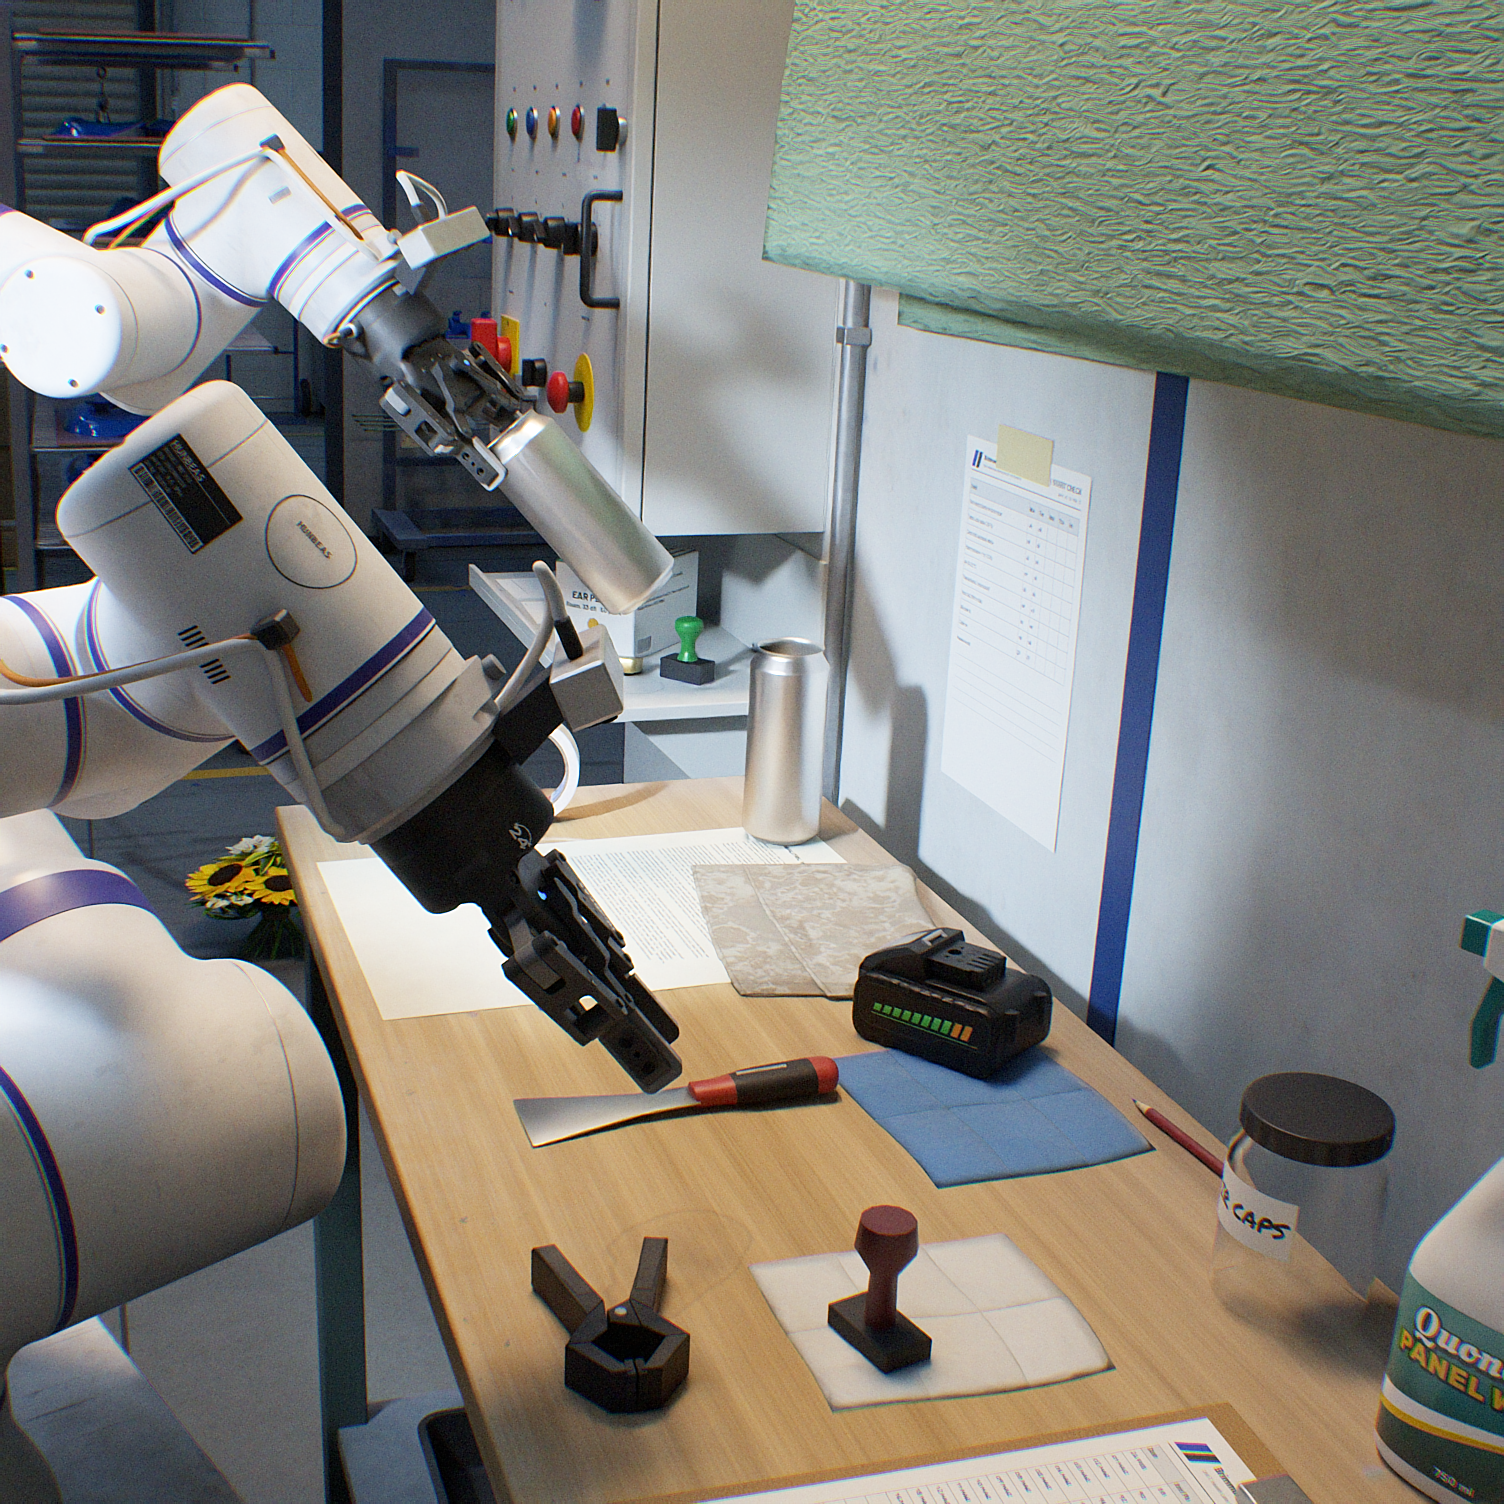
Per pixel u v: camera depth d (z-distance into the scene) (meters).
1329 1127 0.927
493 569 6.631
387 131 6.347
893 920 1.438
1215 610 1.251
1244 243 0.976
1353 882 1.127
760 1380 0.898
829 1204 1.055
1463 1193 1.044
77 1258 0.898
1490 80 0.806
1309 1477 0.840
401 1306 2.419
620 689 0.823
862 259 1.410
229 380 9.812
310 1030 1.012
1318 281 0.921
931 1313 0.956
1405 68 0.857
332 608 0.787
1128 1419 0.872
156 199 1.345
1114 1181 1.091
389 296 1.418
